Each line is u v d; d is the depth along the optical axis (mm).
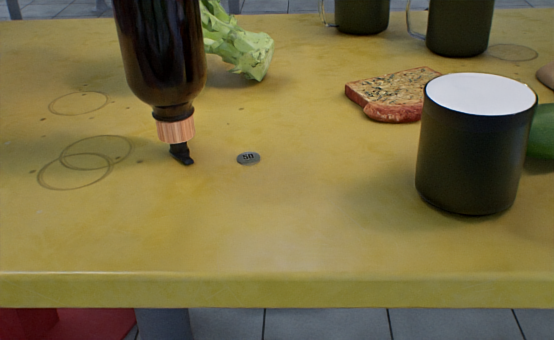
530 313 1369
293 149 565
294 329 1352
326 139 580
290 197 493
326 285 412
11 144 594
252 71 689
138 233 457
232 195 499
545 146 497
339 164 537
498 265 411
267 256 428
